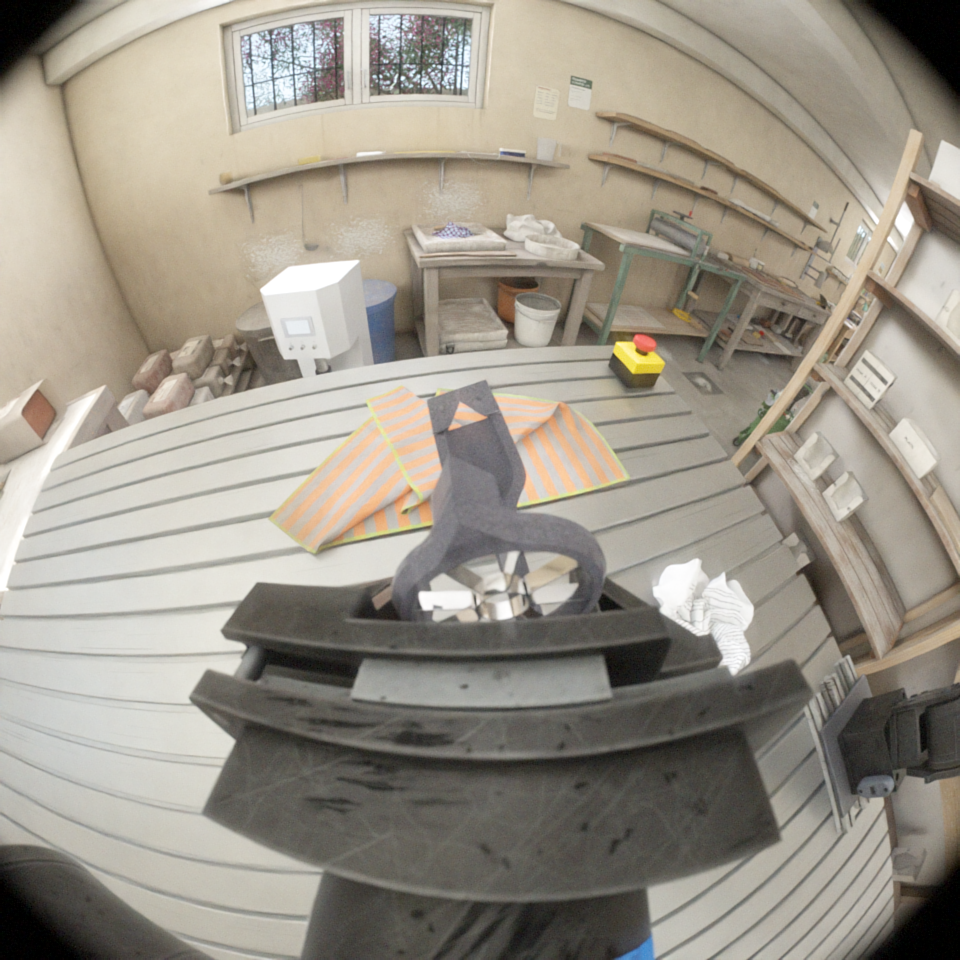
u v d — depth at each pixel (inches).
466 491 2.35
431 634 2.11
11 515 14.73
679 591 11.78
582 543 2.58
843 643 33.95
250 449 16.46
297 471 15.80
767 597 13.06
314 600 2.49
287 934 3.70
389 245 68.60
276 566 12.72
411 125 46.49
